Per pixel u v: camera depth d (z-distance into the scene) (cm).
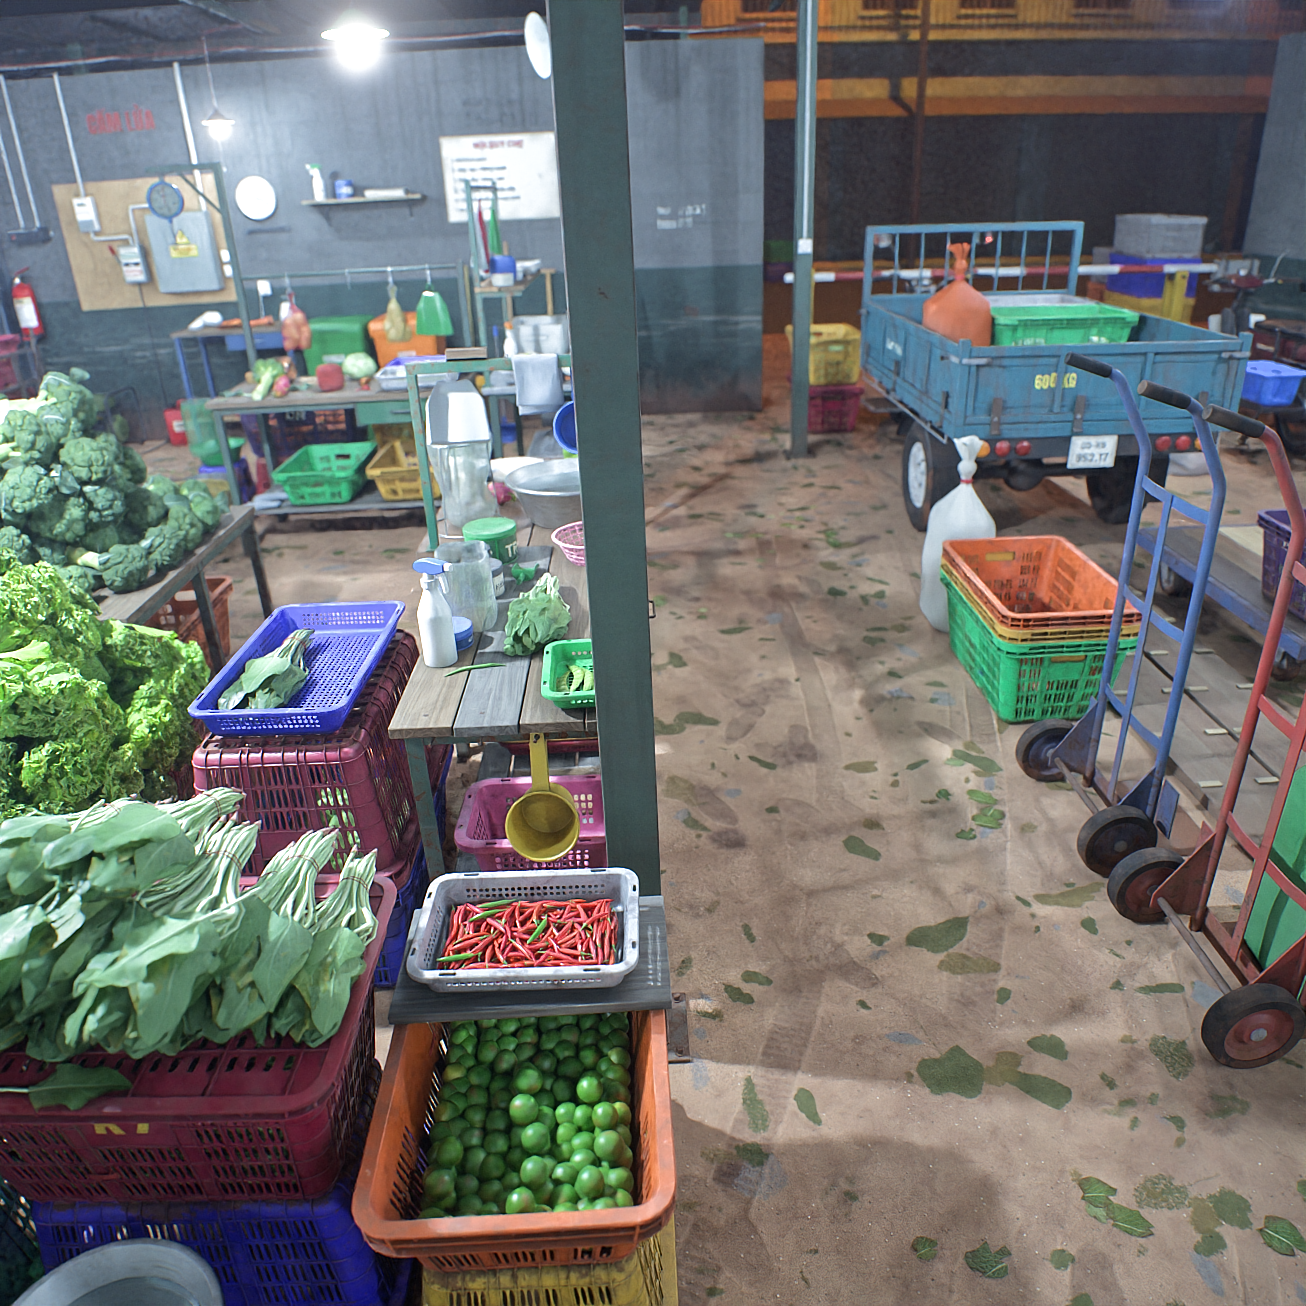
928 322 466.3
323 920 142.6
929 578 379.4
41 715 191.1
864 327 550.0
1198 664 342.6
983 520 360.3
